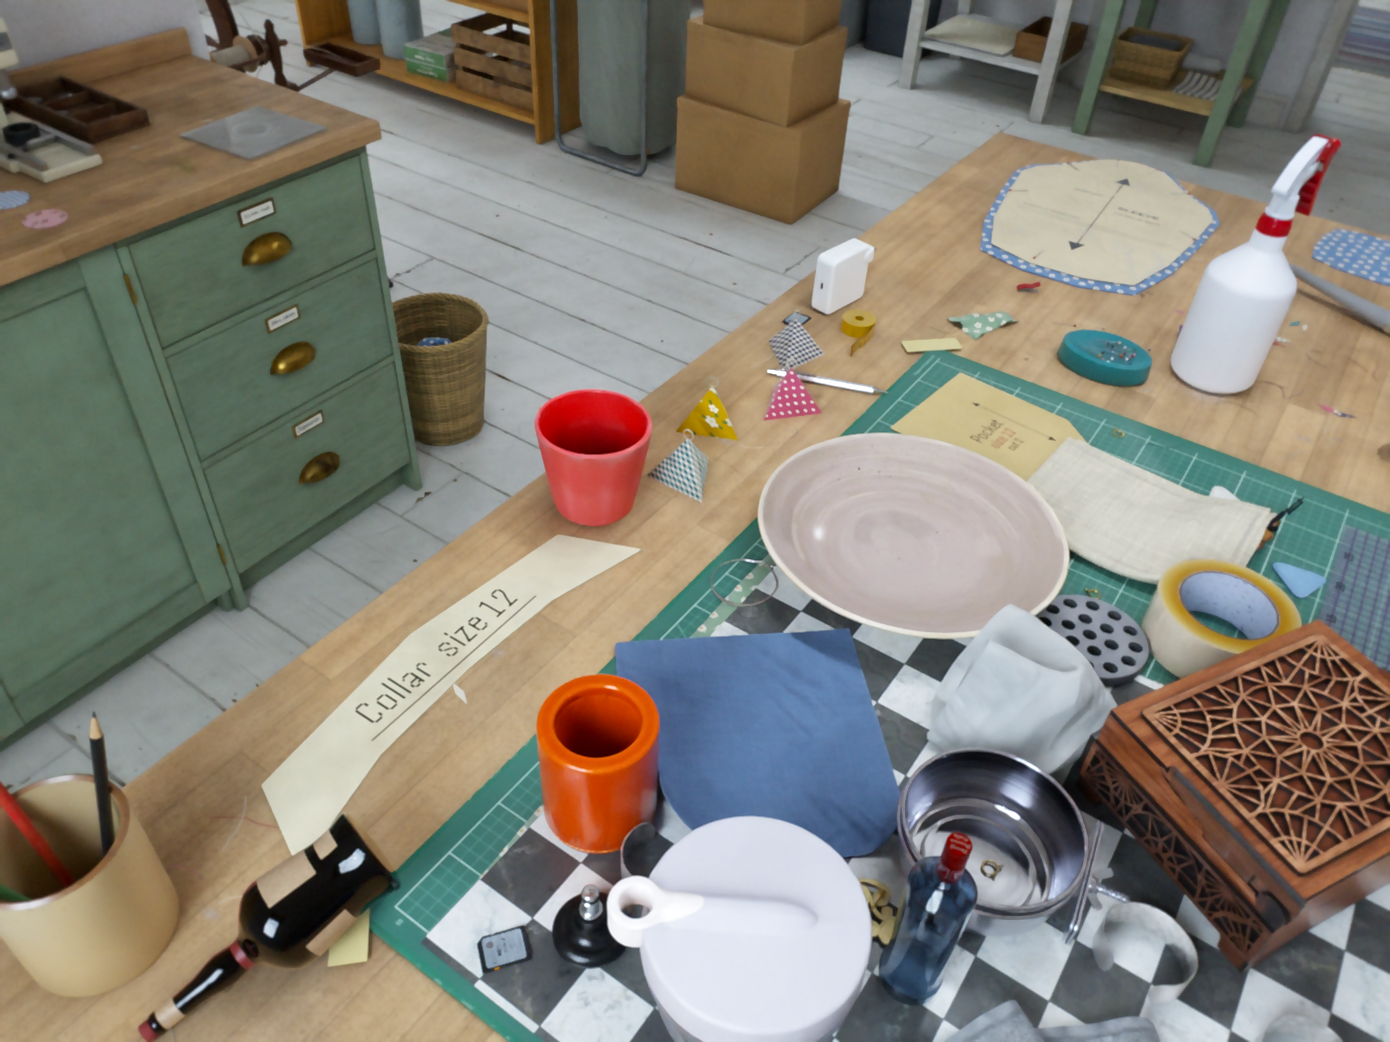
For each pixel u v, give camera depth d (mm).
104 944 630
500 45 3924
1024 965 690
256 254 1807
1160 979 687
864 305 1343
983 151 1744
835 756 808
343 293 2024
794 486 1008
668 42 3652
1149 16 4420
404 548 2301
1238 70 3876
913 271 1417
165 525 1906
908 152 4100
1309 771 704
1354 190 4006
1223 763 707
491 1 3818
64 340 1612
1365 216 3827
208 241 1740
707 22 3377
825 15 3328
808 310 1327
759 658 879
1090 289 1400
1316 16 4186
